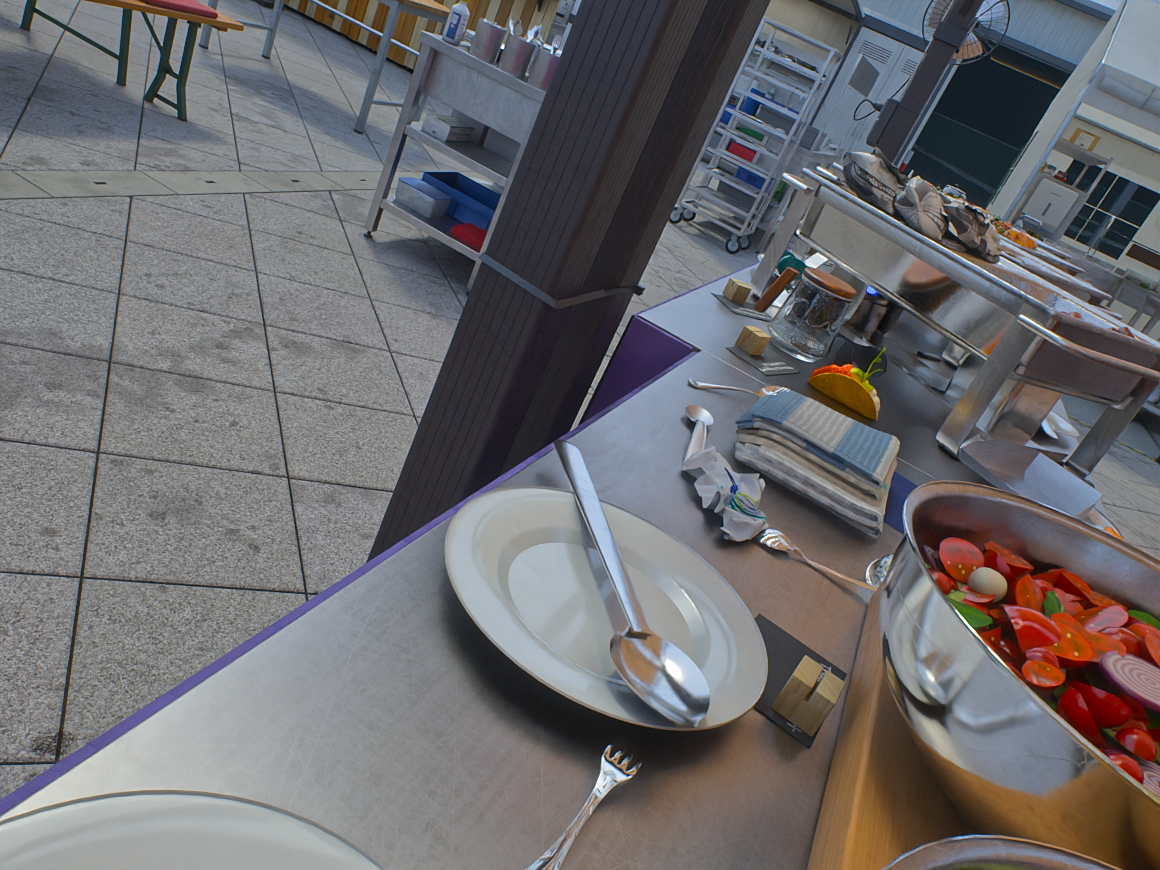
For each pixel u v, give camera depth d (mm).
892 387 1444
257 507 1976
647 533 673
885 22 11834
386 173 3689
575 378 1163
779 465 903
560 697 508
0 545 1603
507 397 991
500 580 560
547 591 579
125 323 2422
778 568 749
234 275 2956
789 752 548
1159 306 7639
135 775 368
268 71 5813
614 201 956
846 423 993
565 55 869
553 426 1193
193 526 1842
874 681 565
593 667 532
